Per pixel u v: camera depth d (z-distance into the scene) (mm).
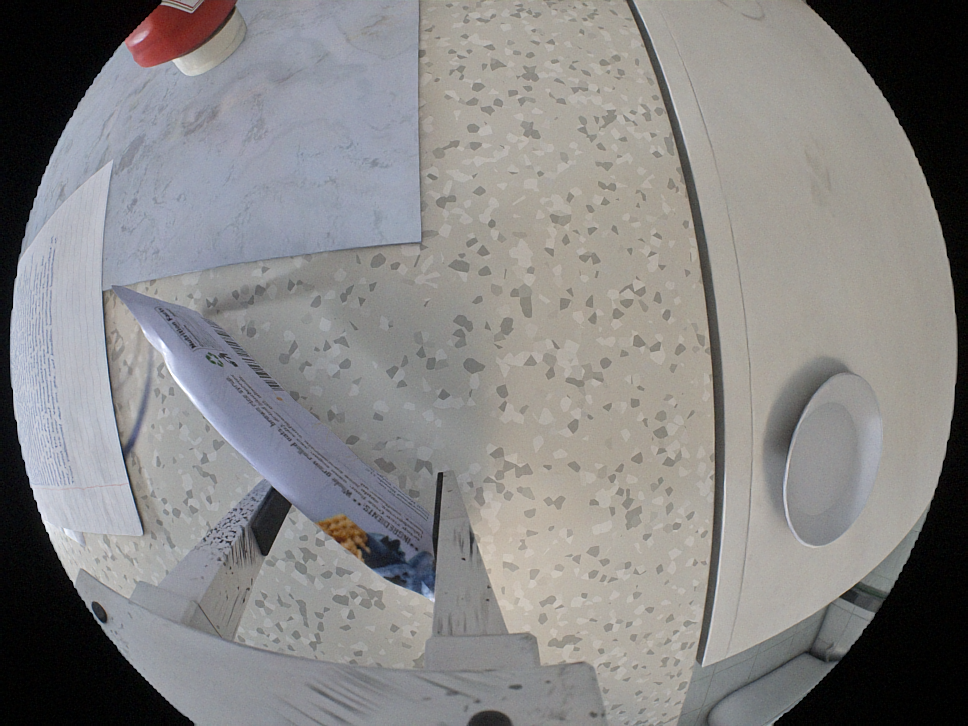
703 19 193
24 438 154
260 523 112
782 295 182
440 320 174
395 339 173
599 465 173
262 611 162
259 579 163
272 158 174
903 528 178
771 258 182
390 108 177
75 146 170
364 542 115
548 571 169
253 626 161
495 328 175
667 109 194
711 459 175
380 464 170
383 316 173
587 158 181
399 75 179
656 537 172
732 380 178
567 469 172
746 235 183
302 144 175
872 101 203
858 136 195
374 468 169
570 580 169
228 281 172
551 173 180
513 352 175
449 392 173
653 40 189
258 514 115
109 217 168
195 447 166
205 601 77
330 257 174
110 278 167
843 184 189
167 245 169
